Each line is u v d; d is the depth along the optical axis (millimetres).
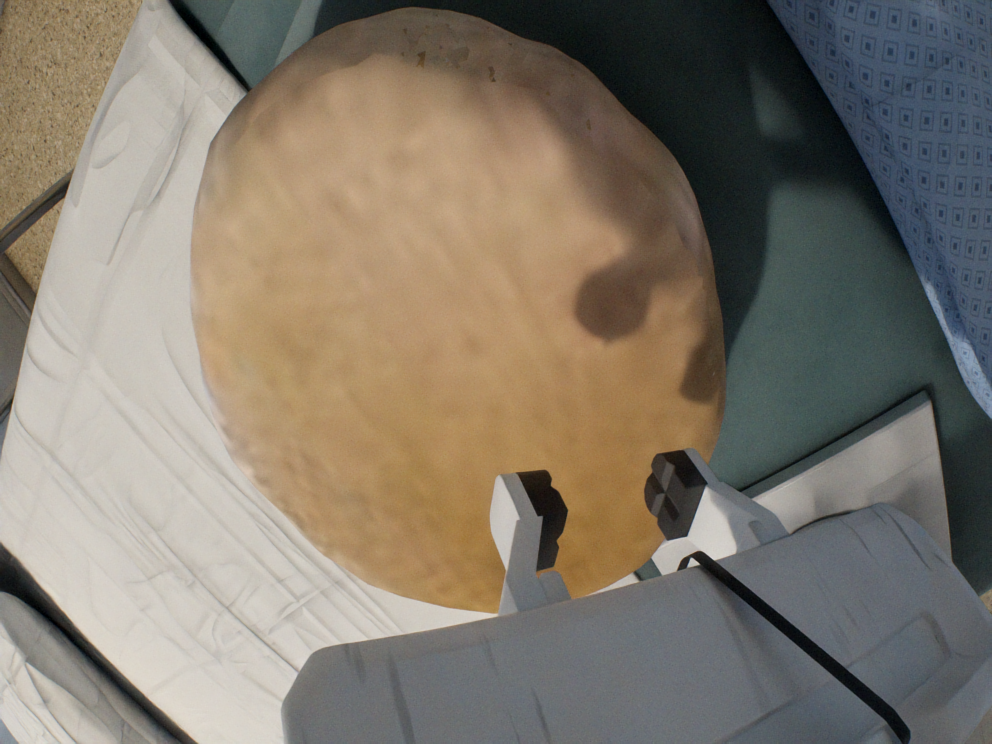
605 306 194
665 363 202
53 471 509
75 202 326
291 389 232
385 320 209
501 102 167
